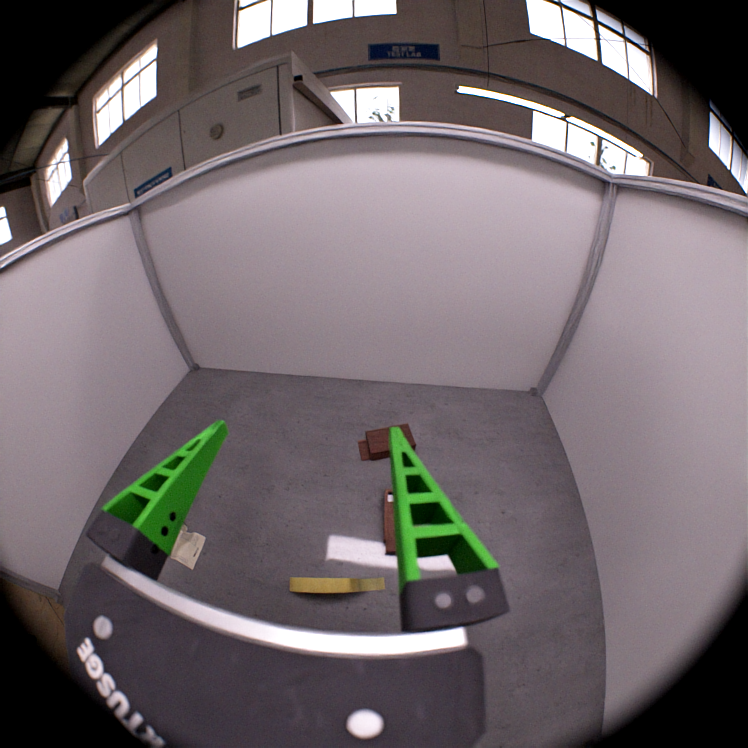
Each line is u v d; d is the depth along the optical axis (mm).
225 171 322
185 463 71
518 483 401
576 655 126
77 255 239
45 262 163
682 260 135
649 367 225
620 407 288
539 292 418
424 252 413
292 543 334
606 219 266
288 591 270
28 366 162
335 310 520
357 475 439
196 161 1079
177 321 588
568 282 387
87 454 305
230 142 1017
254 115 899
